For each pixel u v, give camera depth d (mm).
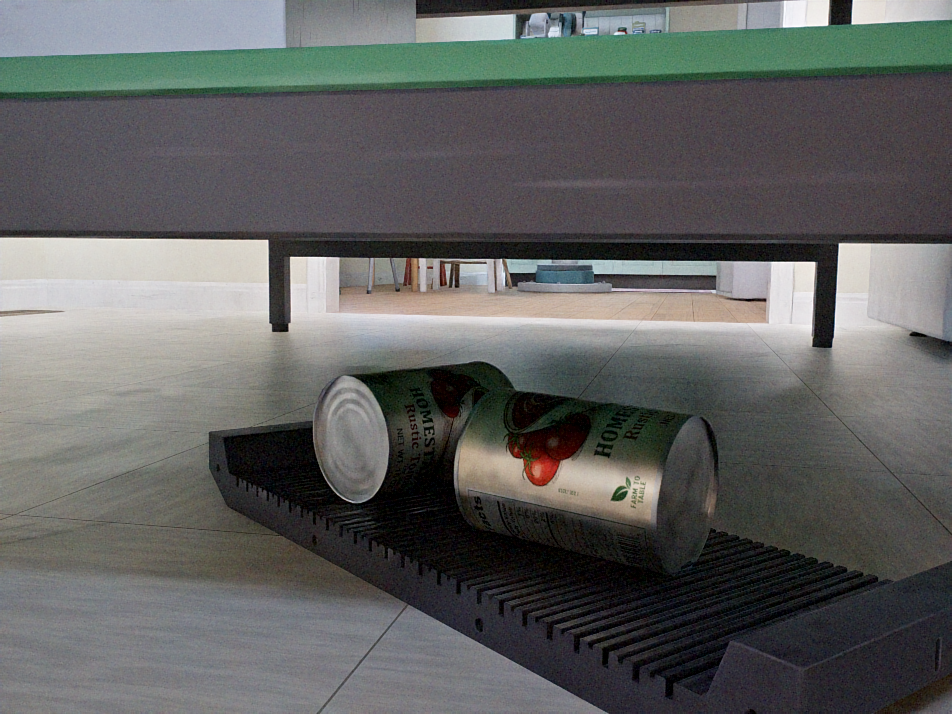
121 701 370
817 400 1211
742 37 234
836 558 559
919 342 2150
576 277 5429
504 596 419
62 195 278
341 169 260
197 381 1329
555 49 244
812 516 652
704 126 238
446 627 446
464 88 251
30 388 1241
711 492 489
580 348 1908
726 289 4597
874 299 2314
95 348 1793
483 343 1999
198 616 457
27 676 391
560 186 247
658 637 375
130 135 272
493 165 251
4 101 280
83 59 273
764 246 1990
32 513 638
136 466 784
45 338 2000
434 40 7049
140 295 3226
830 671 302
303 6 744
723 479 760
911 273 1942
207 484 724
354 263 6359
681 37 237
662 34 239
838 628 326
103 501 671
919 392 1299
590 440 451
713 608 407
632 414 458
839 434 969
